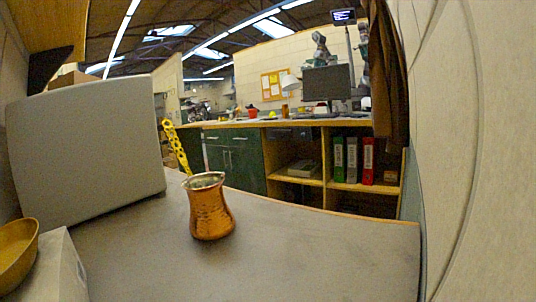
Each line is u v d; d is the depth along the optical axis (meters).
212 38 4.690
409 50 0.420
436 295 0.076
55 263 0.072
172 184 0.474
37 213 0.152
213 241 0.245
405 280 0.127
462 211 0.072
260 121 1.707
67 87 0.219
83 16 0.300
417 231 0.186
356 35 3.213
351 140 1.310
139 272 0.171
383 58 0.724
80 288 0.094
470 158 0.069
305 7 5.517
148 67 9.122
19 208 0.132
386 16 0.667
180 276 0.177
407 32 0.382
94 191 0.273
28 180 0.142
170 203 0.365
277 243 0.233
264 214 0.307
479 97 0.057
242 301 0.148
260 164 1.745
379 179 1.336
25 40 0.164
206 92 12.475
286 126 1.509
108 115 0.301
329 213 0.283
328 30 3.531
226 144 1.982
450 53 0.092
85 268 0.146
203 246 0.234
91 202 0.265
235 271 0.189
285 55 4.260
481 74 0.051
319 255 0.199
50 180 0.190
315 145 2.019
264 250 0.222
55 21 0.225
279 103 4.611
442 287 0.068
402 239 0.184
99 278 0.140
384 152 1.584
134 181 0.351
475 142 0.064
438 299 0.065
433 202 0.161
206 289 0.162
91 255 0.175
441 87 0.136
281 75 4.412
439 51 0.123
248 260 0.206
